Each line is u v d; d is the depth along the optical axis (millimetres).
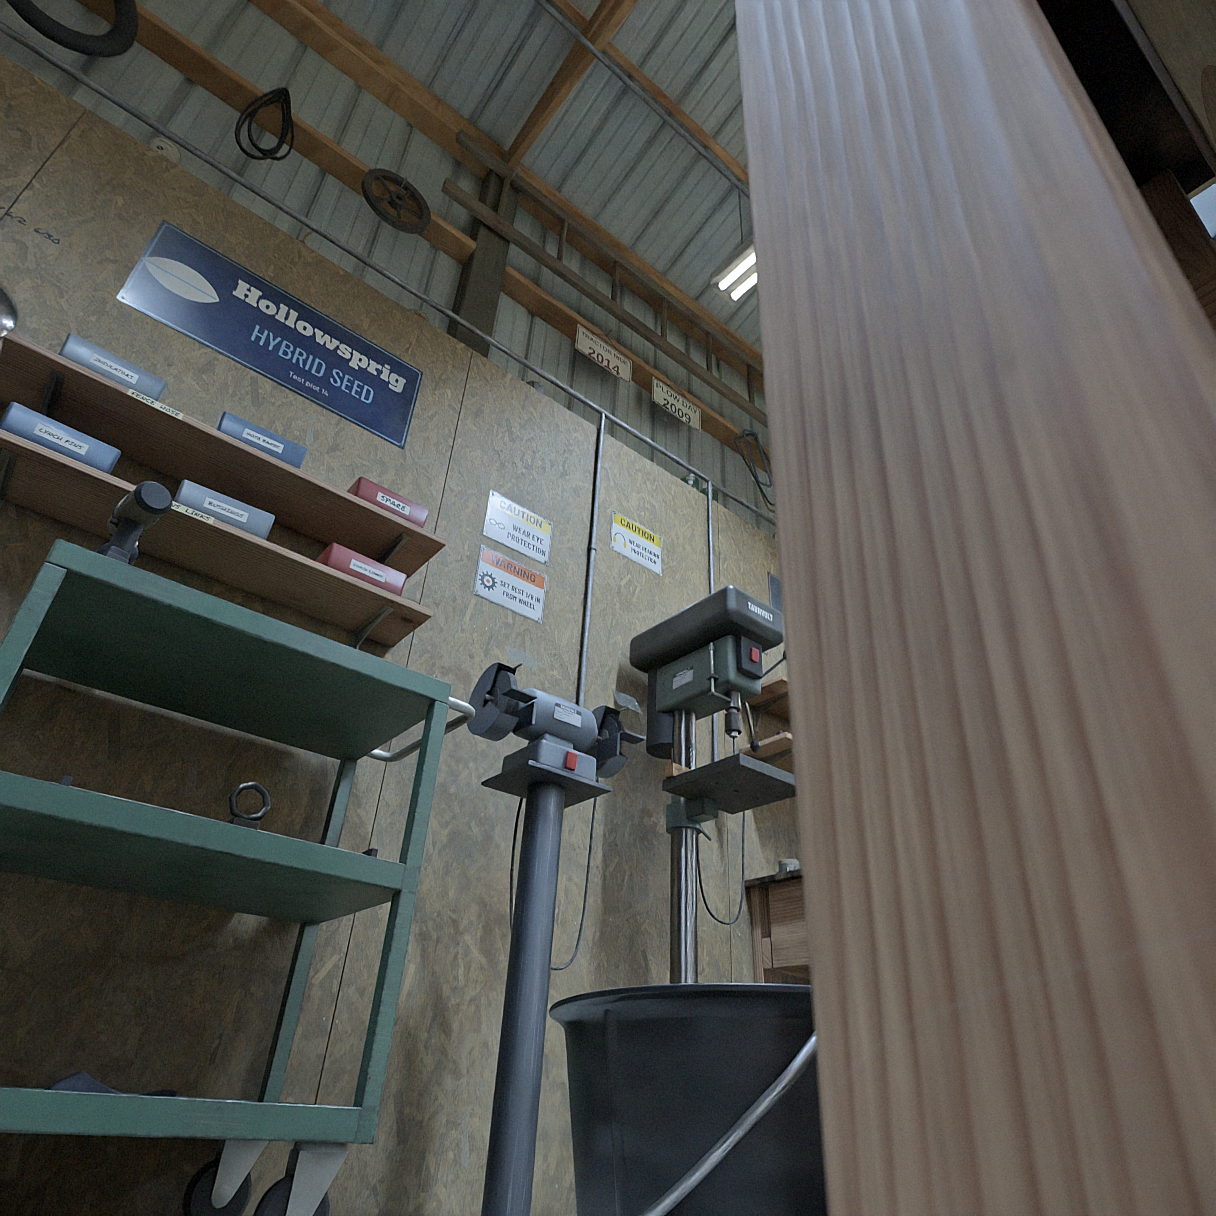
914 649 150
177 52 2575
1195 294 554
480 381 2767
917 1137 118
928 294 184
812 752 160
